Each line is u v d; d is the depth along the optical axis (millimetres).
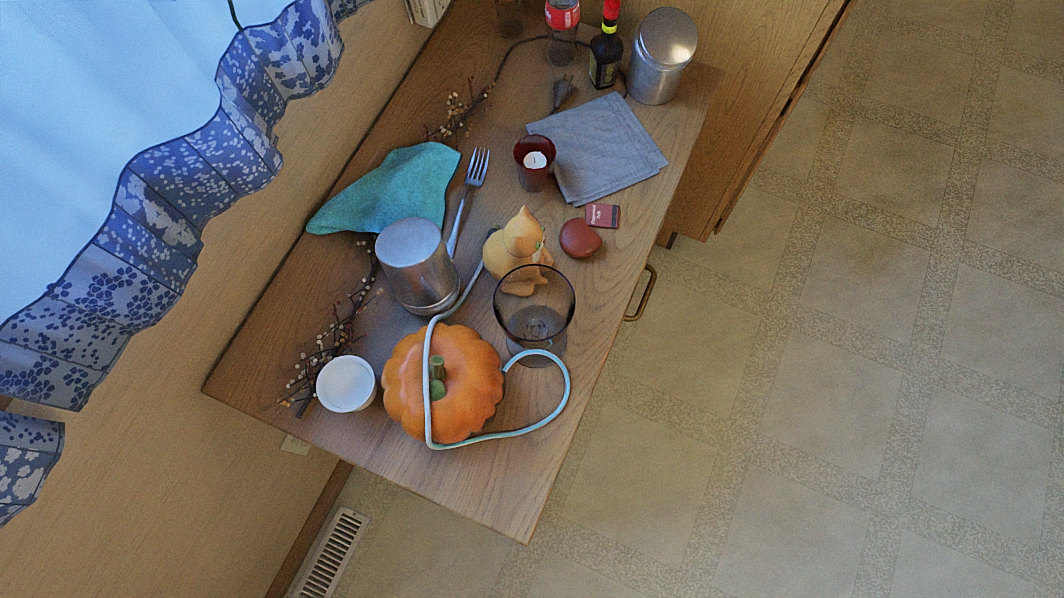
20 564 595
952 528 1332
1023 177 1659
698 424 1414
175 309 660
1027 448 1395
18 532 578
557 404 726
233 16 521
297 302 773
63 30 387
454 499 687
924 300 1528
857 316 1512
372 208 774
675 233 1488
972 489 1362
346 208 788
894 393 1441
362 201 787
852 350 1480
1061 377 1456
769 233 1596
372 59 830
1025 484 1366
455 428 634
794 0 808
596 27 996
